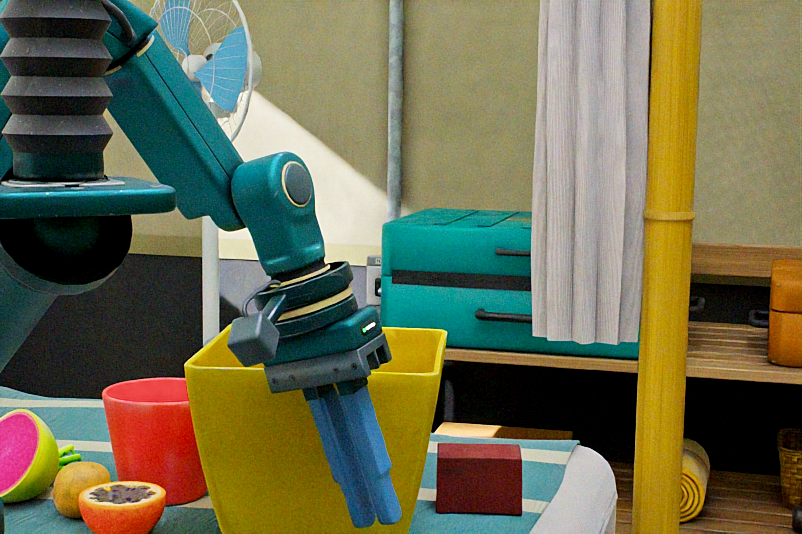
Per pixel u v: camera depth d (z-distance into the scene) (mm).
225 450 989
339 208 3009
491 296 2399
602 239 1427
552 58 1413
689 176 1402
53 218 415
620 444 2907
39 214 395
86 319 3220
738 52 2725
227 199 891
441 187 2946
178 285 3140
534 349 2390
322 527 1004
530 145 2876
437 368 984
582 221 1414
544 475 1294
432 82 2912
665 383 1428
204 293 2764
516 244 2374
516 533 1121
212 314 2747
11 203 390
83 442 1380
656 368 1428
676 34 1377
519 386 2952
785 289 2283
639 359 1450
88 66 411
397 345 1149
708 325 2700
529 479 1278
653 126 1403
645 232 1425
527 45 2853
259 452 988
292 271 887
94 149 418
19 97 407
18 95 407
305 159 3021
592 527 1231
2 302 453
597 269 1436
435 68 2906
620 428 2902
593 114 1406
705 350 2442
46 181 410
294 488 995
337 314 885
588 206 1413
